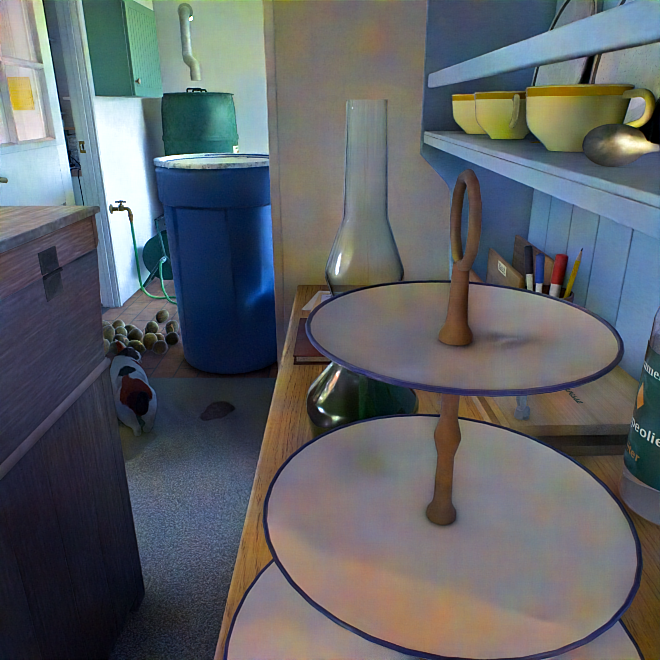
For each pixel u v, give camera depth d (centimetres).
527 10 94.2
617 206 31.4
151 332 323.7
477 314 32.3
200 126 412.4
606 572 28.2
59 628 107.6
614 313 74.0
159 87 382.9
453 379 24.7
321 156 108.7
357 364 24.8
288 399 69.6
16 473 93.3
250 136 477.9
